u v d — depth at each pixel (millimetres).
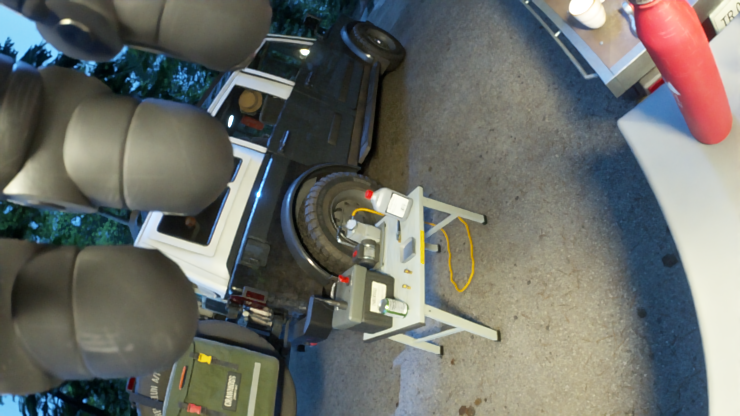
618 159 1040
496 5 2281
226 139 50
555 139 1389
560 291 1123
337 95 3103
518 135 1652
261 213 2073
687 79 189
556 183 1317
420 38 3791
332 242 2058
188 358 1102
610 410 736
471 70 2355
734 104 204
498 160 1751
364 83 3463
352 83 3344
